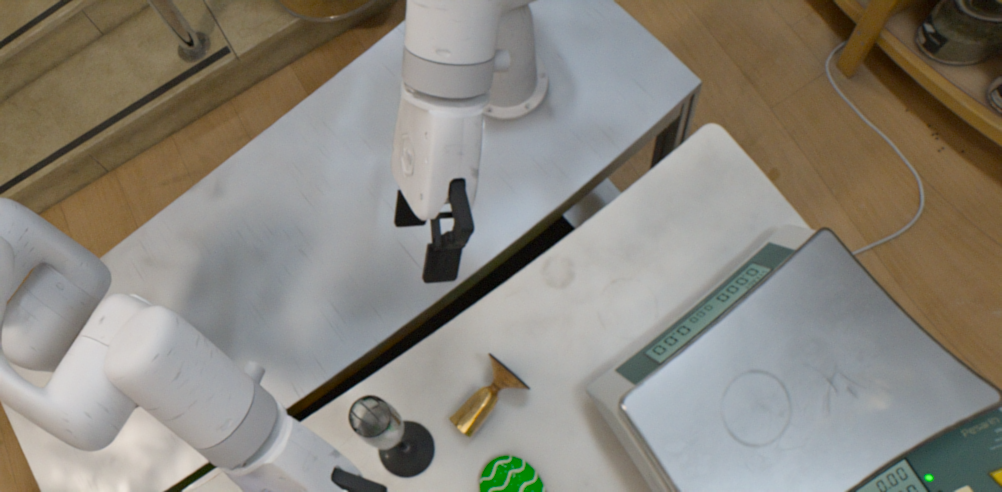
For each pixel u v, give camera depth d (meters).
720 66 1.577
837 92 1.396
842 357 0.627
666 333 0.806
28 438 1.354
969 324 1.149
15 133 2.400
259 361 1.194
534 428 0.903
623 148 1.006
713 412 0.691
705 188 0.869
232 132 2.233
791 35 1.488
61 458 1.309
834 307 0.645
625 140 1.007
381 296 1.131
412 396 0.997
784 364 0.661
